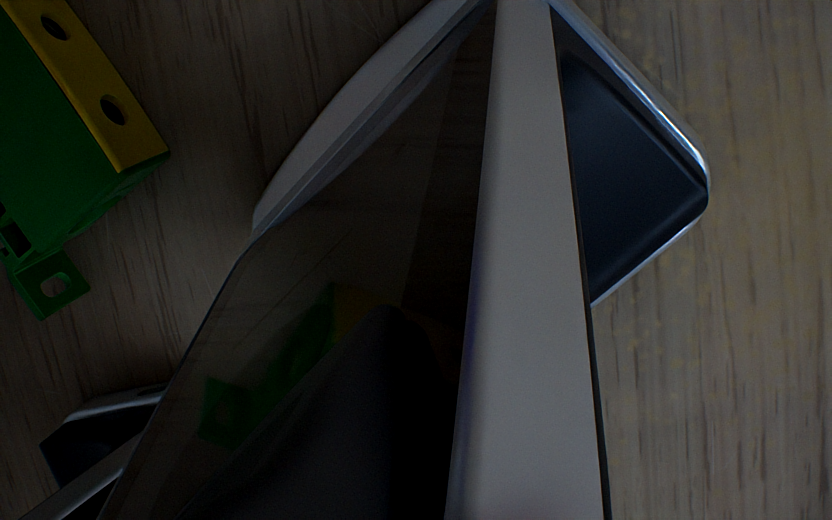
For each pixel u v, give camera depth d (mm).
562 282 65
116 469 171
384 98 149
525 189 72
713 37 149
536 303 59
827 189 151
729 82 150
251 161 184
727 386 169
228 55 178
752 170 154
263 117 180
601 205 144
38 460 237
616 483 184
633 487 183
